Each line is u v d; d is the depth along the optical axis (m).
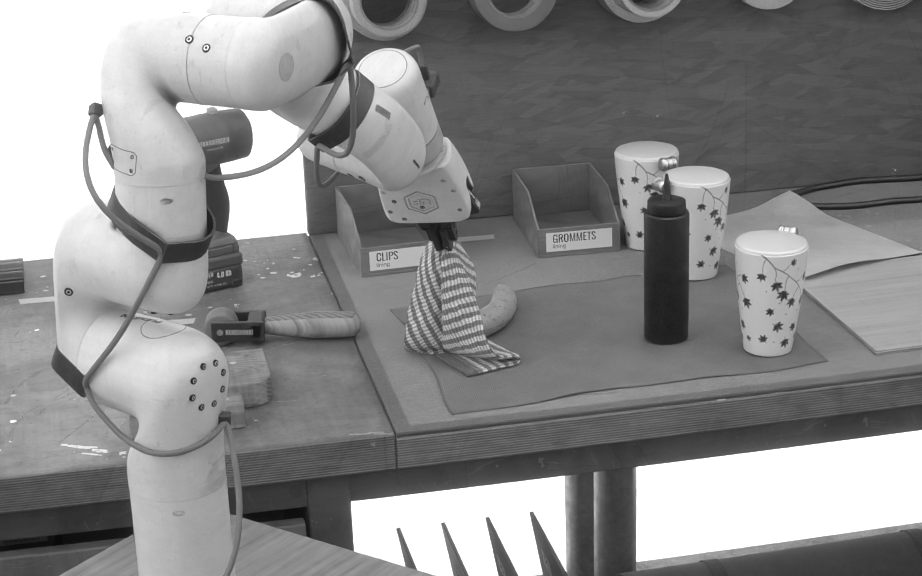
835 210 3.063
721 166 3.136
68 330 2.019
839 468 3.809
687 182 2.746
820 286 2.752
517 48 3.015
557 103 3.054
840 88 3.134
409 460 2.390
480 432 2.396
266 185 3.427
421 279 2.562
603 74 3.053
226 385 2.007
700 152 3.122
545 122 3.060
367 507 3.646
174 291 1.947
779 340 2.531
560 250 2.915
